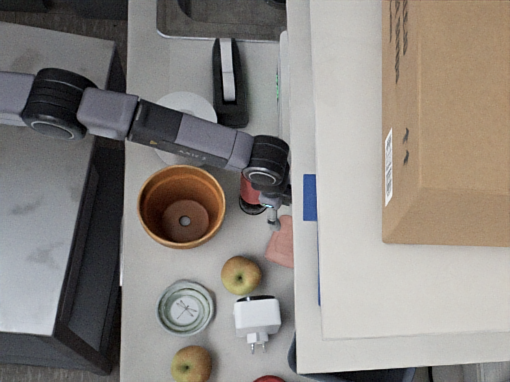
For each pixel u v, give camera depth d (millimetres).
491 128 683
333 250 806
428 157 662
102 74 1700
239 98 1622
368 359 1115
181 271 1562
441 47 690
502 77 698
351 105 849
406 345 1133
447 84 683
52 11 2520
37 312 1557
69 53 1694
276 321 1464
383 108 843
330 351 1105
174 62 1660
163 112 1216
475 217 739
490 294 836
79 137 1207
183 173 1508
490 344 1165
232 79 1616
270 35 1724
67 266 1596
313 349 1100
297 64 1195
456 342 1153
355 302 799
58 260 1589
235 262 1525
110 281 2228
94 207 2265
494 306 834
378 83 863
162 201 1547
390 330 801
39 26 2499
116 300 2234
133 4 1668
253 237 1613
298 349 1095
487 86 692
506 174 676
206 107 1552
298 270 1121
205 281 1569
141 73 1637
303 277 1120
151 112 1208
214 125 1248
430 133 668
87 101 1186
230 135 1254
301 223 1138
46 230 1597
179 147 1226
